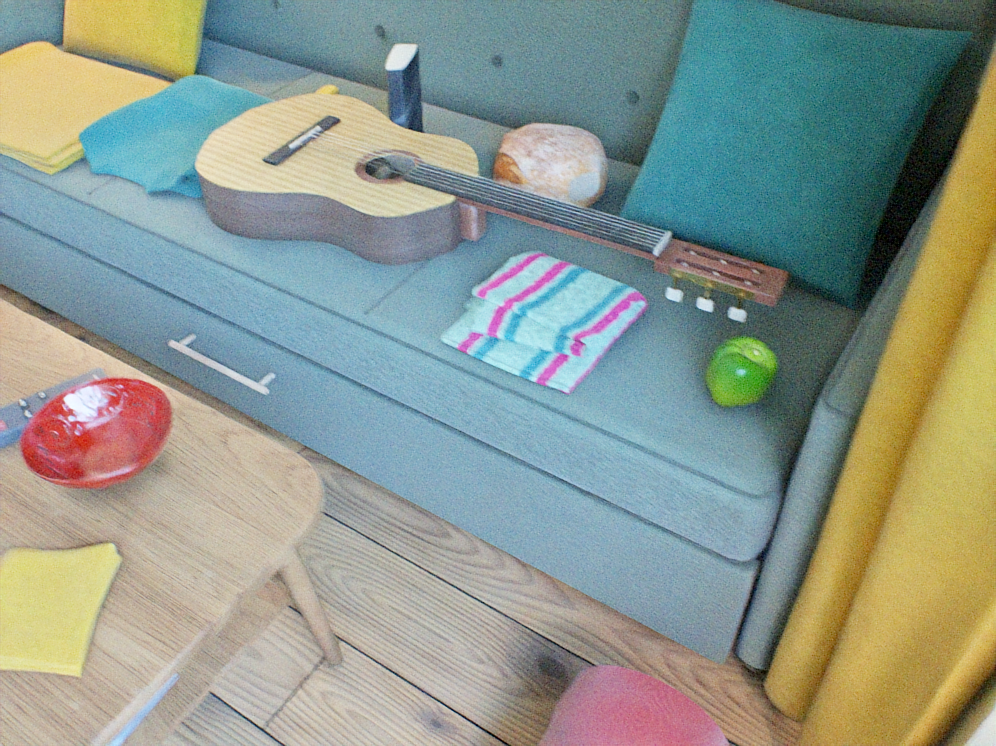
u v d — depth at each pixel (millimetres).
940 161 1369
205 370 1697
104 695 898
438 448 1395
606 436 1155
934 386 790
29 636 936
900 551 849
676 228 1417
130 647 937
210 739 1294
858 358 997
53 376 1252
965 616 788
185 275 1512
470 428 1304
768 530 1121
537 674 1366
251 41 2059
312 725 1309
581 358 1228
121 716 882
